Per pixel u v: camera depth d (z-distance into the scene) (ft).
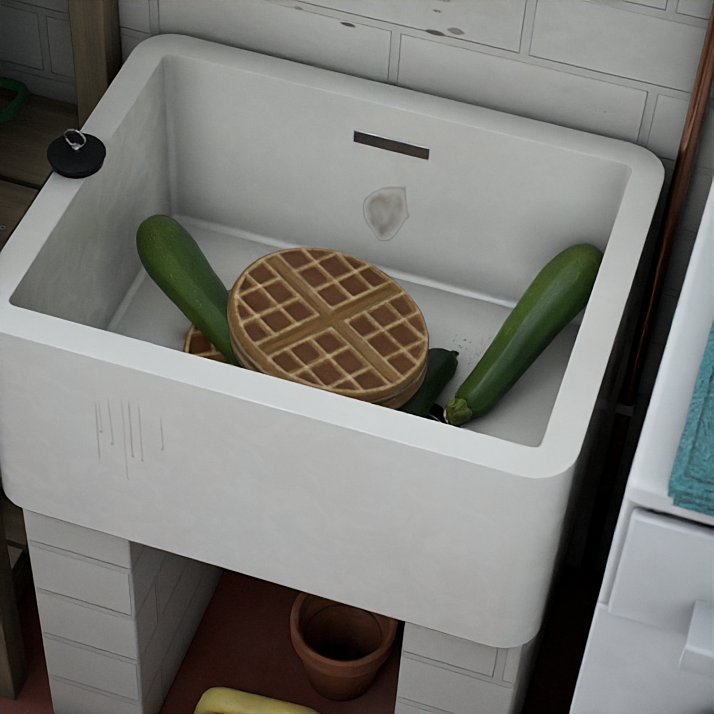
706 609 3.438
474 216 5.311
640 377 5.681
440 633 4.993
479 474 4.283
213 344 5.121
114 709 5.899
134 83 5.123
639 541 3.378
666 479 3.280
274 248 5.635
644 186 4.929
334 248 5.593
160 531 4.885
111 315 5.374
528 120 5.092
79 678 5.823
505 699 5.128
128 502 4.833
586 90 5.003
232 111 5.314
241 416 4.411
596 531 6.265
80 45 5.311
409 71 5.151
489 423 5.195
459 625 4.760
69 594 5.467
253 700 5.813
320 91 5.151
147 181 5.374
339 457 4.405
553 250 5.309
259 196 5.532
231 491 4.649
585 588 6.498
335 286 5.111
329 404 4.355
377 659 5.889
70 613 5.546
